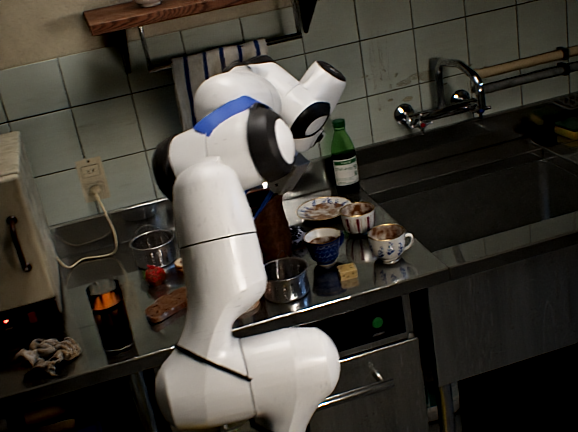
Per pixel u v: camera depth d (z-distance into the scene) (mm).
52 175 2199
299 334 1188
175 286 2001
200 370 1149
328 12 2249
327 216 2205
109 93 2168
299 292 1839
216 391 1147
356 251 2012
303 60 2275
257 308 1842
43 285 1867
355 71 2325
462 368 1985
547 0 2406
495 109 2478
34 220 1851
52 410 2123
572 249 1956
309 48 2268
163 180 1275
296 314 1805
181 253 1196
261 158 1231
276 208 1920
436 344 1943
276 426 1184
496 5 2370
